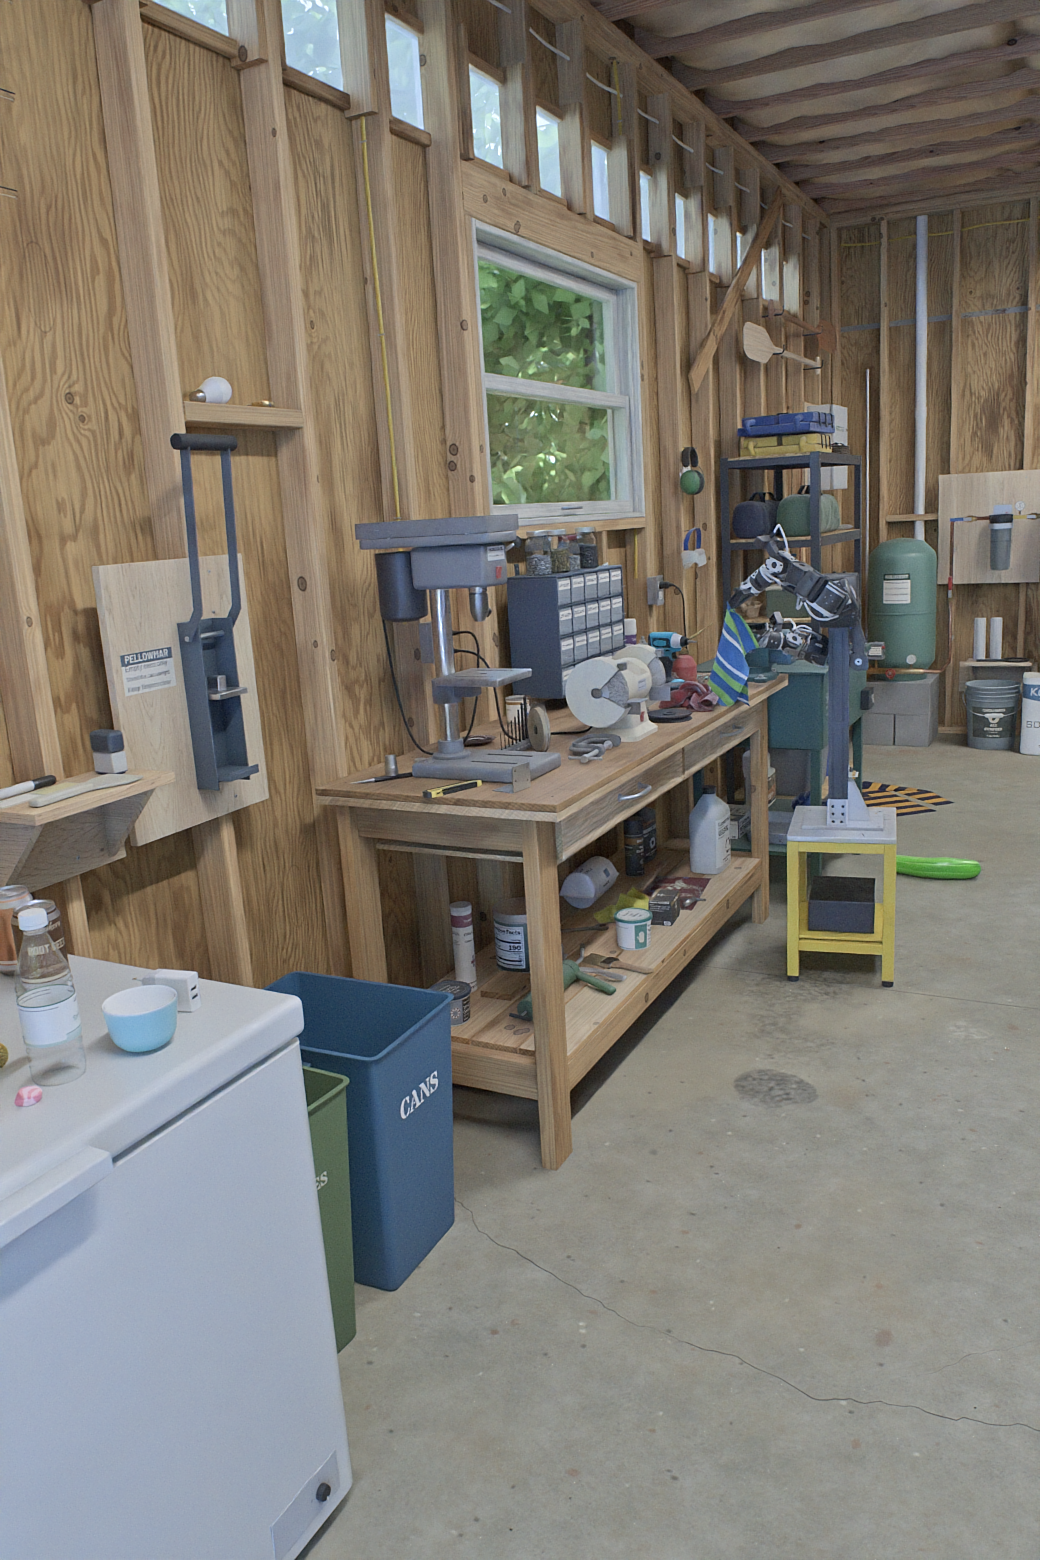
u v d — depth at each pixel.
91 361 2.094
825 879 3.695
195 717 2.213
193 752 2.237
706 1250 2.277
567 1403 1.900
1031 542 6.533
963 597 6.875
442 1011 2.278
